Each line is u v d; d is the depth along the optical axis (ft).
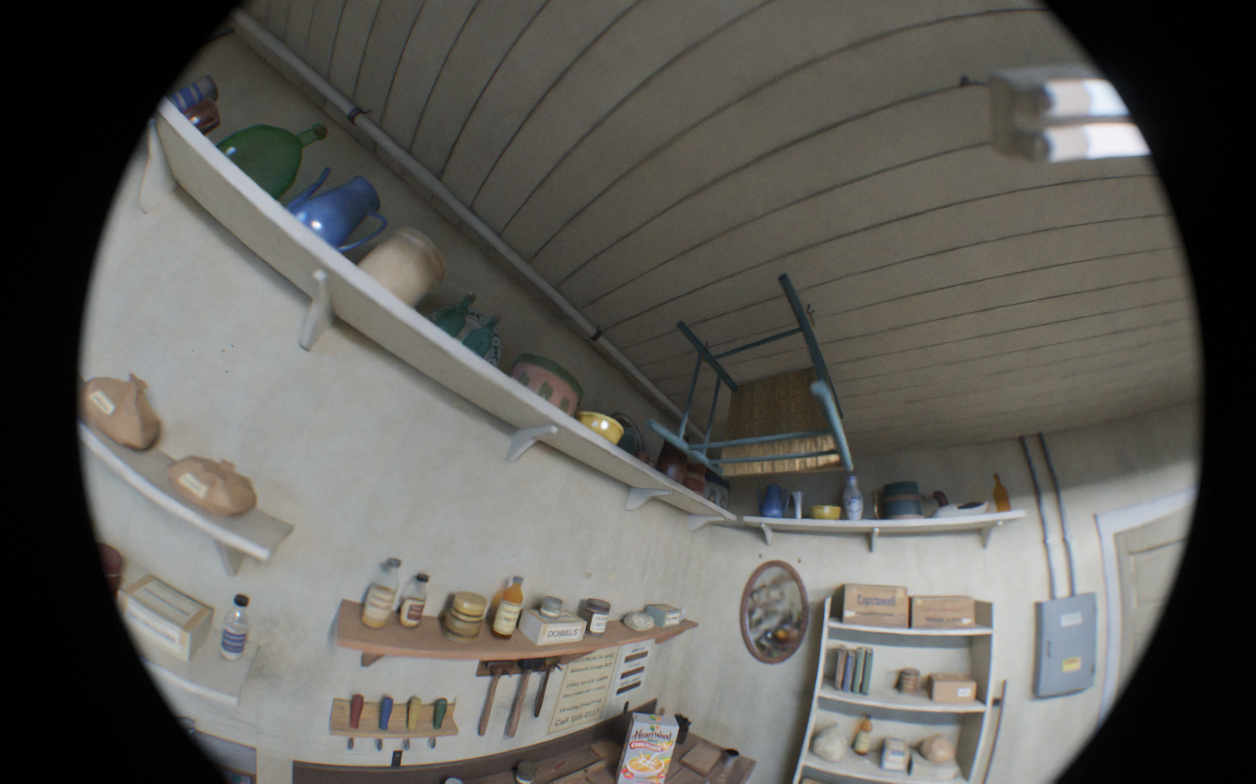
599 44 1.076
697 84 1.228
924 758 1.269
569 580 3.095
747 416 3.172
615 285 2.939
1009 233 1.112
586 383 3.890
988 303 1.663
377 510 1.724
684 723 3.049
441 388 2.338
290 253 0.986
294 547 1.141
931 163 1.097
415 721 1.230
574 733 2.436
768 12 0.748
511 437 2.866
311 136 1.176
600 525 3.670
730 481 6.747
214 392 0.815
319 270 1.096
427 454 2.150
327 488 1.446
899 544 3.754
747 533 5.760
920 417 3.454
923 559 3.345
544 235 2.525
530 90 1.362
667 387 4.559
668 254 2.460
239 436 0.956
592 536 3.523
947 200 1.231
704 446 2.457
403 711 1.263
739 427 3.176
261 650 0.652
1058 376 1.708
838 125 1.187
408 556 1.831
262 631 0.724
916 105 0.858
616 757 2.245
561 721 2.399
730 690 3.980
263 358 1.141
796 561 4.799
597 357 4.146
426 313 2.276
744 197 1.832
